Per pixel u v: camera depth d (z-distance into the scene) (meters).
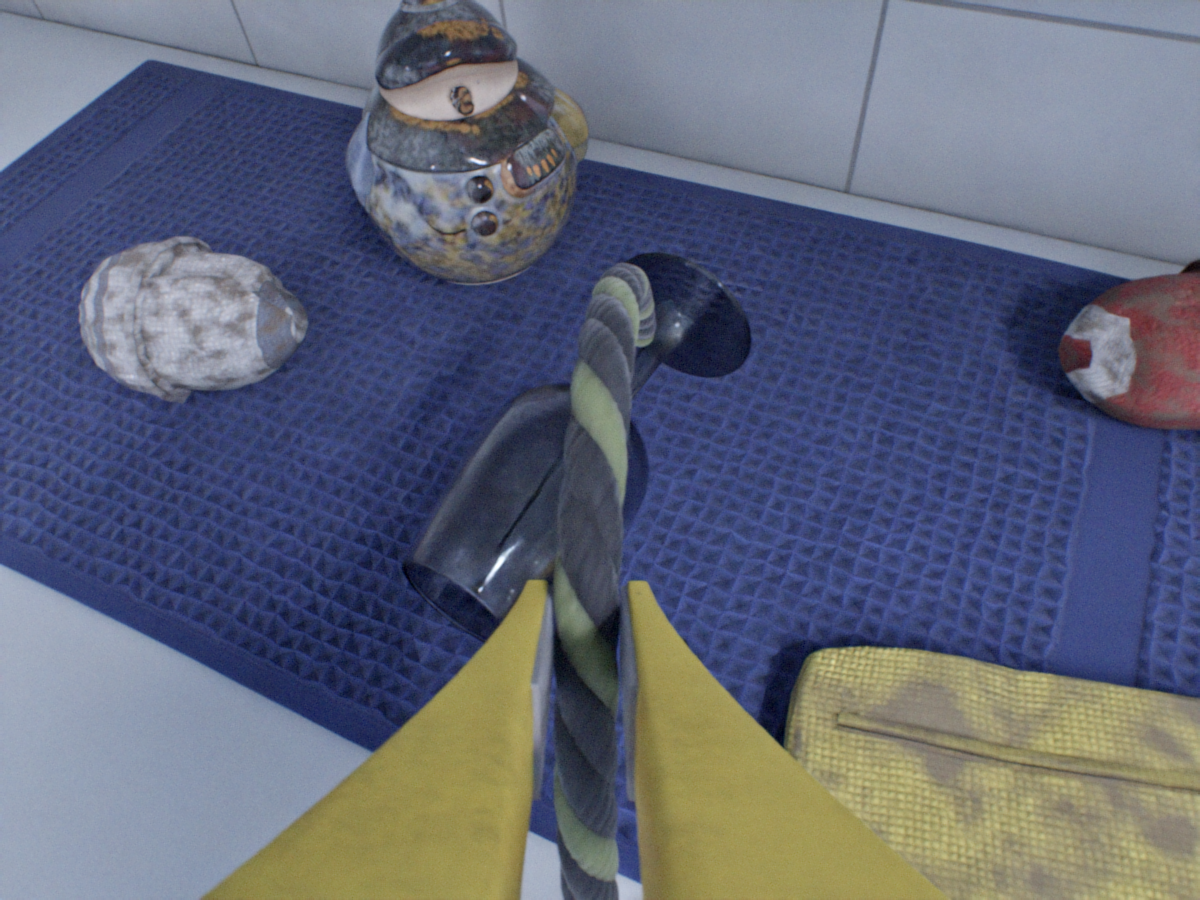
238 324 0.363
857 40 0.400
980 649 0.302
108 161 0.514
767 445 0.360
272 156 0.506
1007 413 0.362
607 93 0.480
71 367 0.414
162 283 0.362
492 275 0.408
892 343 0.389
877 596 0.317
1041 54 0.372
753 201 0.454
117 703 0.314
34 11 0.638
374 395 0.391
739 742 0.099
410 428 0.378
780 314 0.404
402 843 0.080
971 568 0.321
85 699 0.316
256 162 0.504
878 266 0.419
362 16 0.512
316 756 0.298
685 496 0.348
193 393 0.399
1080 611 0.308
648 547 0.335
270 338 0.371
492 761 0.094
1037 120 0.393
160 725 0.308
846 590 0.319
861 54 0.404
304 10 0.528
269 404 0.392
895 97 0.413
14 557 0.352
